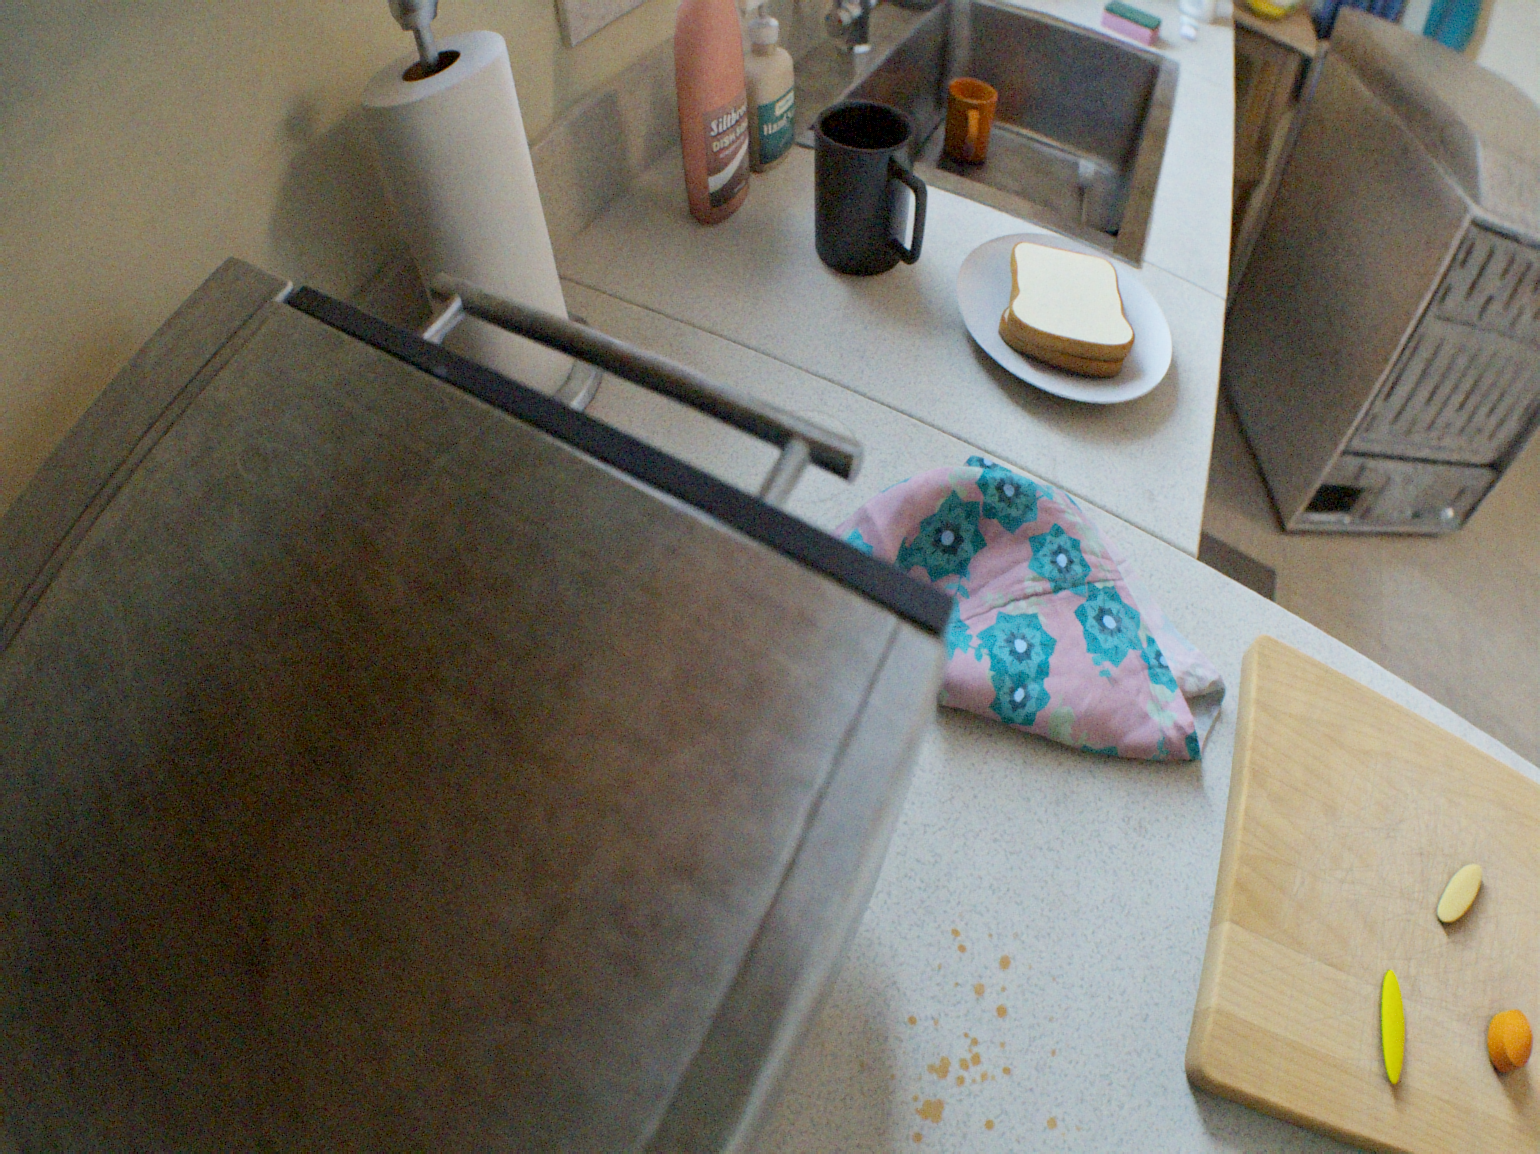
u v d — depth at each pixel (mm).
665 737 167
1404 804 347
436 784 162
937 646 176
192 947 139
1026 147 1111
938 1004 341
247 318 264
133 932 140
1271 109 1746
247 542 201
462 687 174
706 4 524
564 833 156
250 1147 118
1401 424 1288
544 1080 130
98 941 137
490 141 390
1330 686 390
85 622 188
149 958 137
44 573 200
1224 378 1820
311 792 160
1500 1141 241
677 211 685
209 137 333
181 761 164
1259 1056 293
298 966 139
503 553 194
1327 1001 300
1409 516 1493
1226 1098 299
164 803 158
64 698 174
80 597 194
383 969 140
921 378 555
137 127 287
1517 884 310
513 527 198
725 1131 126
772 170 720
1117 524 483
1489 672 1379
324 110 401
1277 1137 288
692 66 550
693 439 530
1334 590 1522
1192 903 355
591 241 667
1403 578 1531
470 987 139
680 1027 136
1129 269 632
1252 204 2405
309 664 178
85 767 162
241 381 242
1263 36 1624
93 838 151
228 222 369
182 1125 118
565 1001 138
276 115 370
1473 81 1016
